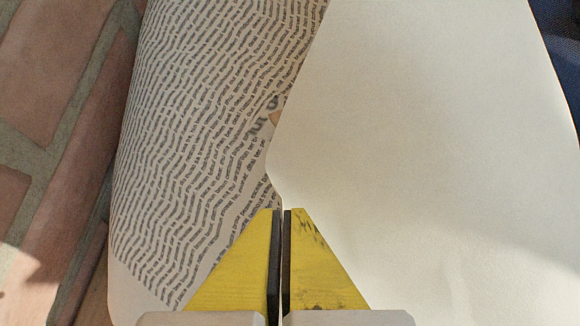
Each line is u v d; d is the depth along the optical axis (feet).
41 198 0.660
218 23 0.654
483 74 0.291
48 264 0.715
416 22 0.260
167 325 0.219
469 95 0.295
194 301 0.255
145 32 0.709
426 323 0.421
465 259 0.388
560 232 0.372
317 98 0.314
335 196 0.391
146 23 0.714
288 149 0.376
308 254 0.303
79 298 0.853
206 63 0.643
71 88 0.649
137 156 0.692
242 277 0.278
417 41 0.267
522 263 0.381
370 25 0.261
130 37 0.801
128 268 0.703
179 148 0.647
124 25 0.769
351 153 0.350
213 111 0.624
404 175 0.349
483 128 0.311
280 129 0.360
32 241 0.659
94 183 0.797
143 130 0.683
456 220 0.367
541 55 0.316
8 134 0.549
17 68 0.528
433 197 0.355
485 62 0.289
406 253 0.402
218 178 0.629
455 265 0.393
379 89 0.293
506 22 0.288
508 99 0.308
